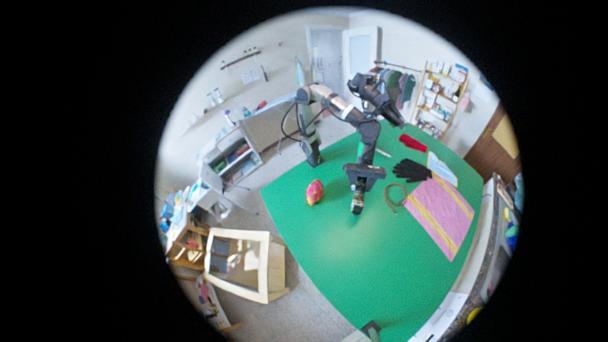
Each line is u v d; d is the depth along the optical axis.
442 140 1.576
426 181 0.597
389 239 0.462
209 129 1.096
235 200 1.589
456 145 1.395
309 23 0.764
